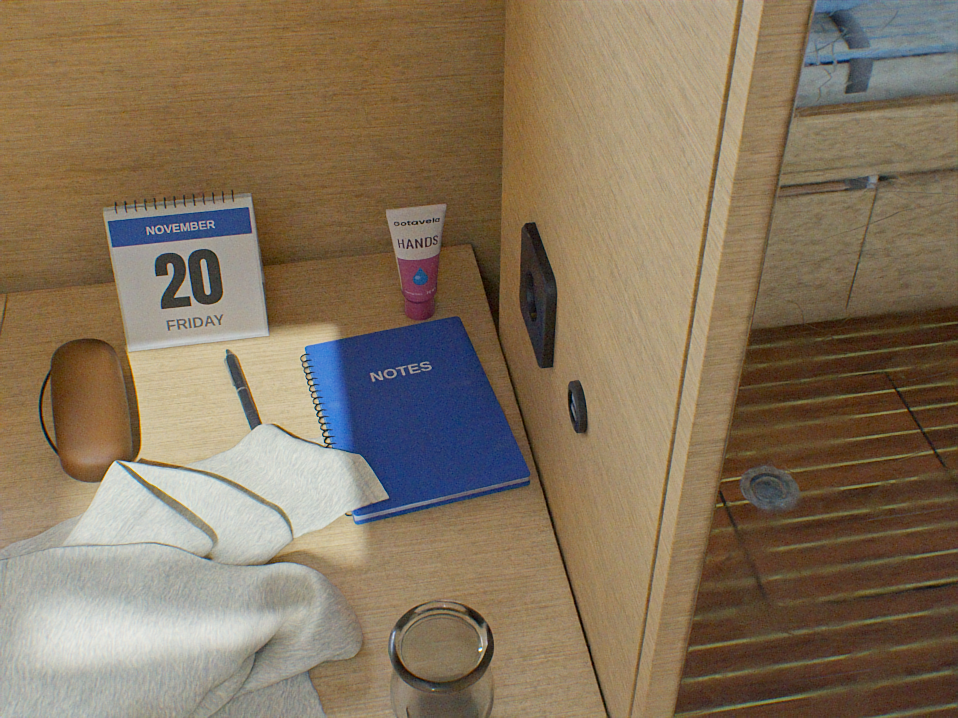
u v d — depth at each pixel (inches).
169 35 42.17
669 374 24.06
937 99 19.04
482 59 44.39
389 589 36.30
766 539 25.70
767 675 29.23
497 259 50.24
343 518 38.36
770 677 29.31
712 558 25.80
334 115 45.07
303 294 46.68
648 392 25.73
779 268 20.77
